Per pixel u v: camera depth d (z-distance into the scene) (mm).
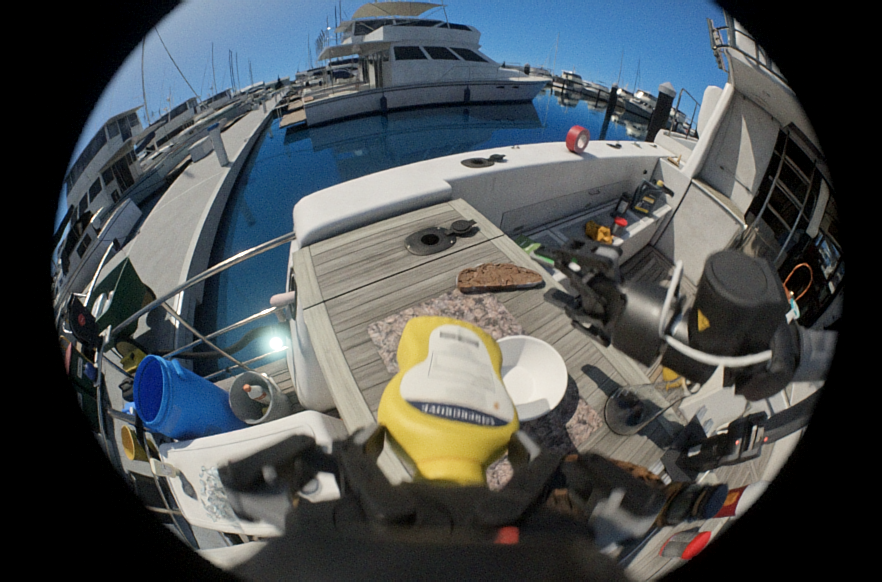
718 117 845
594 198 1335
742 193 1061
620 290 181
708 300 95
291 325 812
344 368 390
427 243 646
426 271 547
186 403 470
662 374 1089
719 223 1196
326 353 406
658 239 1855
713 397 669
